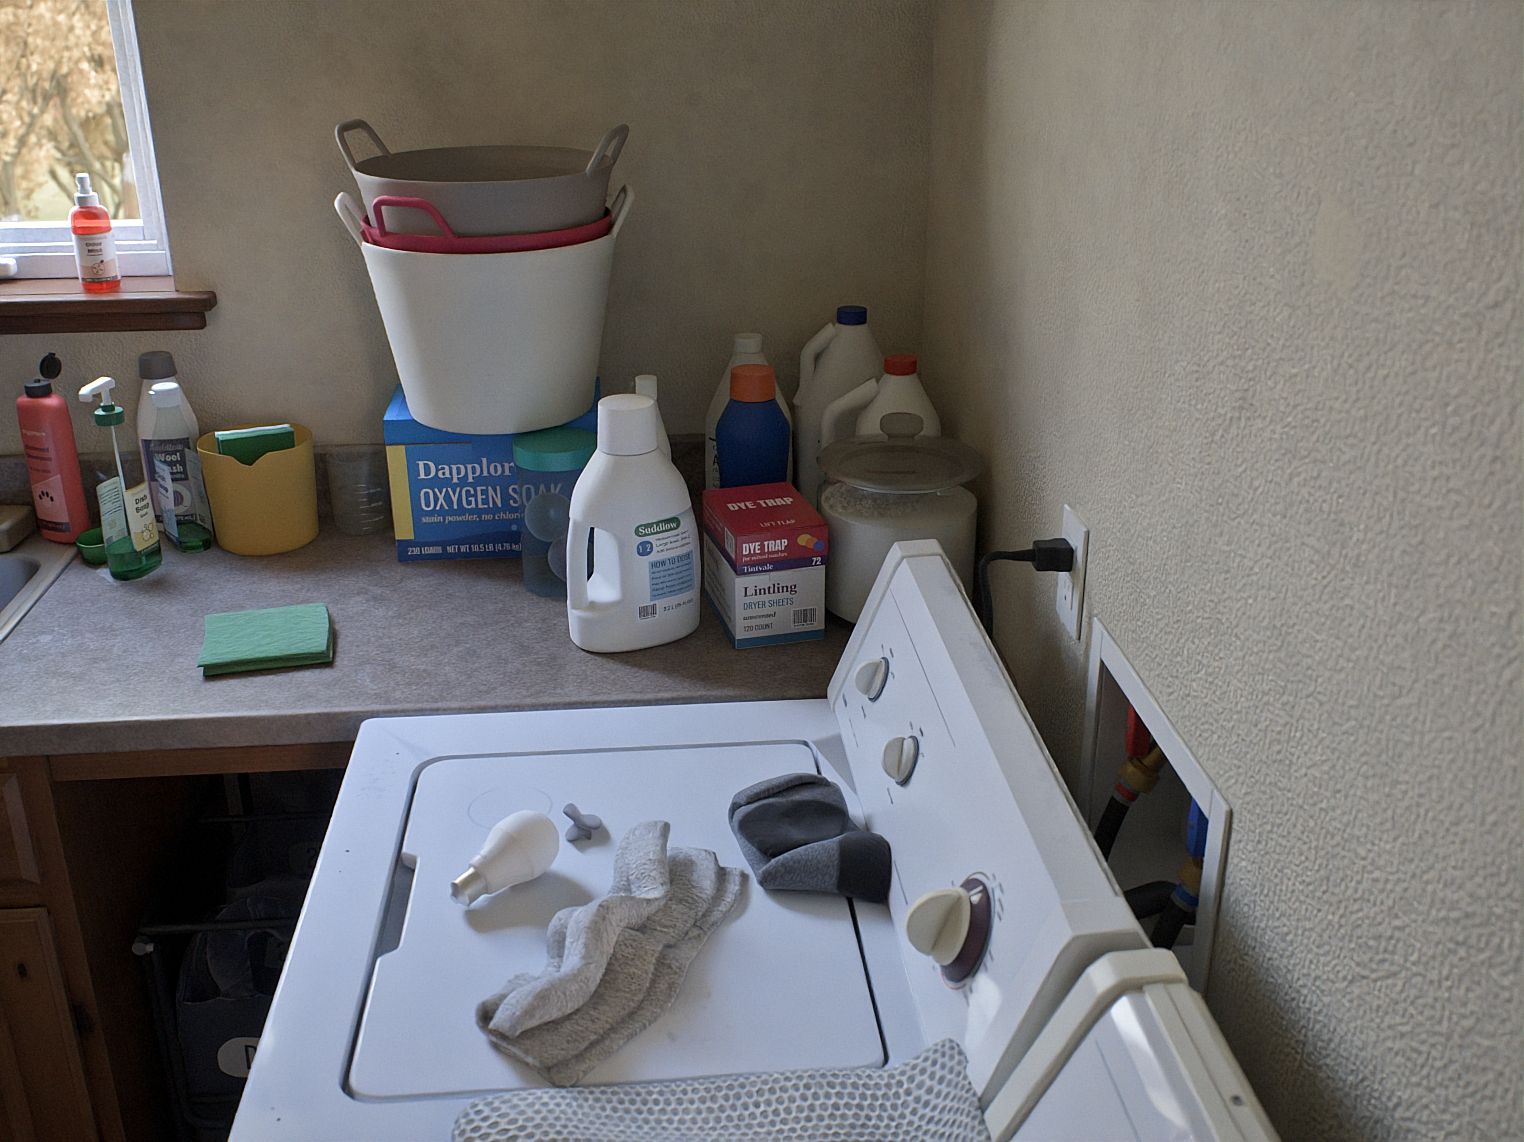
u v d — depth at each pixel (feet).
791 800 4.558
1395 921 2.816
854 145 6.809
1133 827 4.769
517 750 5.104
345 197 6.131
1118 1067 2.959
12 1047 5.878
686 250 6.929
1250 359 3.380
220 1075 6.299
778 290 7.038
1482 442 2.466
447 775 4.957
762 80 6.666
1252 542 3.407
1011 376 5.525
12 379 6.899
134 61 6.747
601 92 6.629
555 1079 3.630
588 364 6.323
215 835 7.593
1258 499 3.365
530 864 4.309
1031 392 5.255
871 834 4.388
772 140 6.770
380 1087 3.626
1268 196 3.252
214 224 6.708
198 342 6.905
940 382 6.809
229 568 6.607
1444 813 2.627
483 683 5.593
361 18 6.429
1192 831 3.928
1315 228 3.036
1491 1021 2.504
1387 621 2.803
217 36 6.409
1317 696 3.107
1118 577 4.374
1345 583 2.964
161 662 5.765
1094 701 4.598
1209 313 3.609
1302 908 3.217
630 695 5.501
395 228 5.882
